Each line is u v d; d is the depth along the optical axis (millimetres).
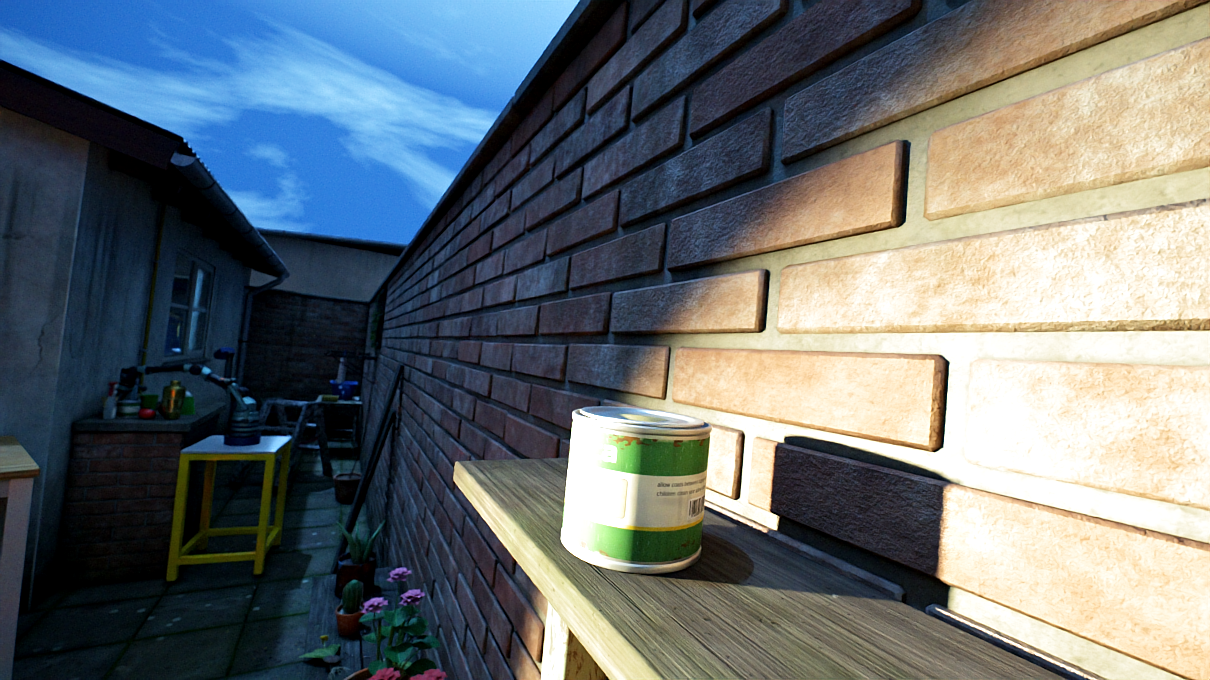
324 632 1419
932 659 197
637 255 548
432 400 1606
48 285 2047
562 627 474
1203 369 178
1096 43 217
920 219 282
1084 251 212
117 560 2322
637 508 257
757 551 304
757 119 399
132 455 2346
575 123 751
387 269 7540
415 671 994
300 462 4885
